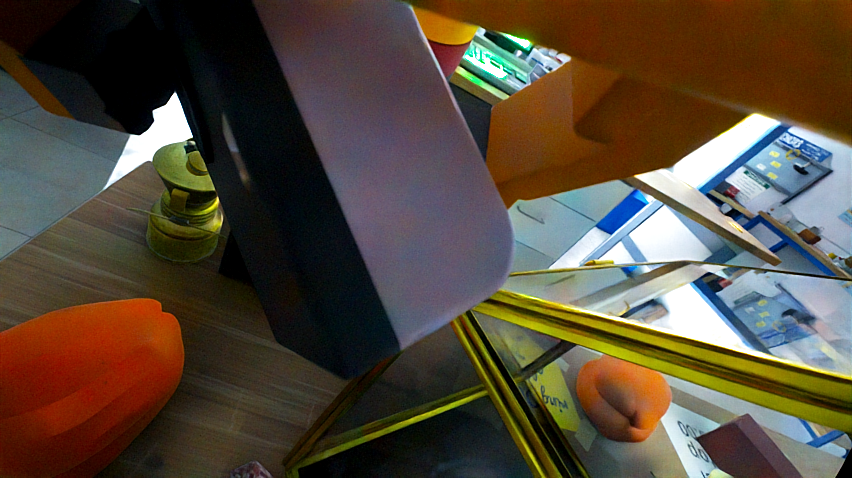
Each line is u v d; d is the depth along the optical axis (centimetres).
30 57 5.3
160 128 68.0
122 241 27.4
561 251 174.3
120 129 6.5
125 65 6.3
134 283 25.6
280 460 22.1
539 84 5.8
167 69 7.1
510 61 160.4
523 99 5.9
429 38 35.3
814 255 383.8
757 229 507.9
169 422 20.9
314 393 25.9
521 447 9.2
